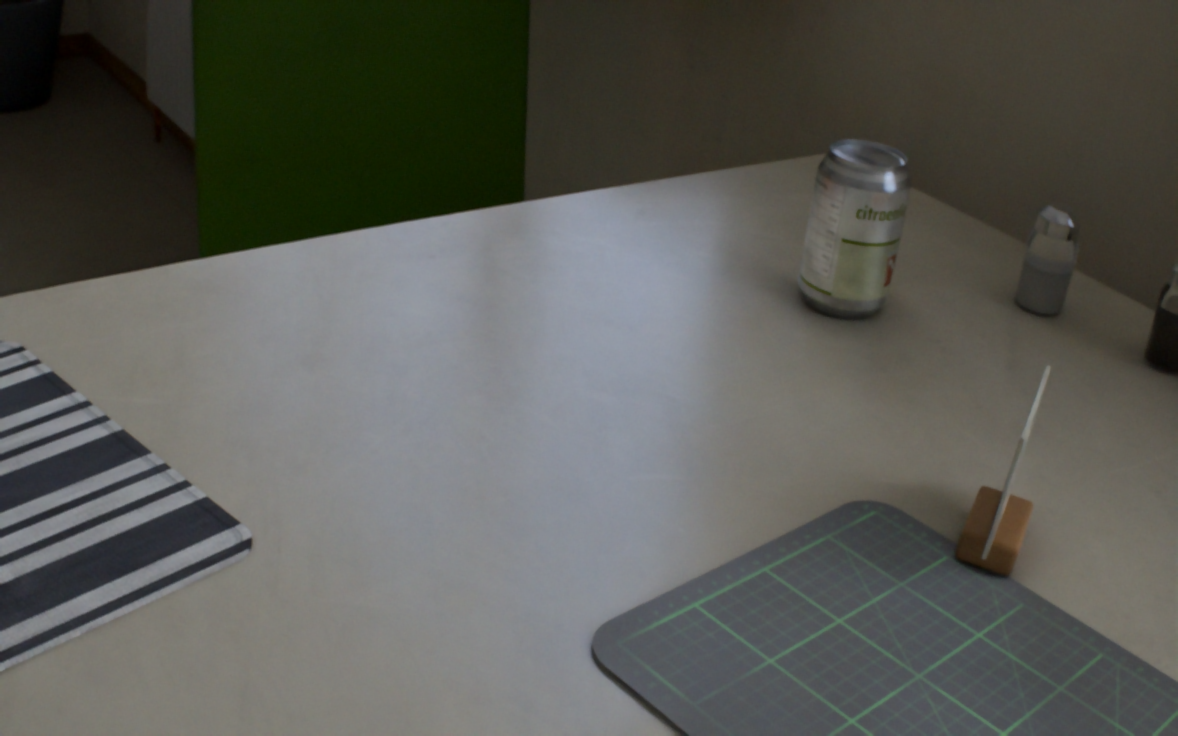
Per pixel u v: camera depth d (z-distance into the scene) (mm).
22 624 578
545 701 578
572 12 1814
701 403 822
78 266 2580
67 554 627
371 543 666
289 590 627
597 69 1794
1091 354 938
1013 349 932
